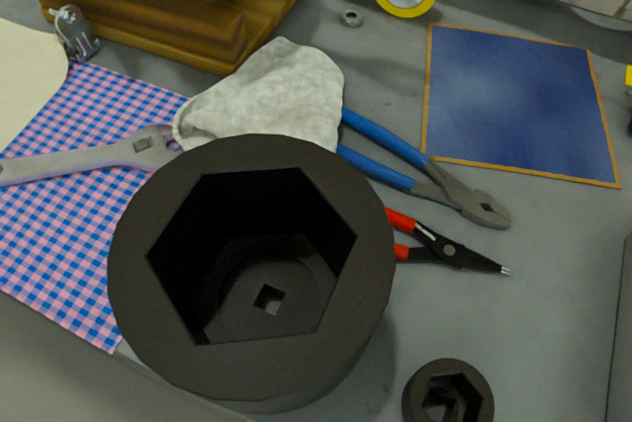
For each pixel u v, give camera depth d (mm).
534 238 375
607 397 310
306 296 322
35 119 430
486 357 325
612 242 374
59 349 1190
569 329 336
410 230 368
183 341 210
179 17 419
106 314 334
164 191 251
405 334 333
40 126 426
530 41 500
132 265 228
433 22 514
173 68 468
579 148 423
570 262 364
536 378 318
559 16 531
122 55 478
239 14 419
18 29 500
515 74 472
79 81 457
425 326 336
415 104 449
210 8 422
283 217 317
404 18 516
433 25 509
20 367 1162
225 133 390
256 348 209
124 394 1139
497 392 313
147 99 444
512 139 427
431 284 353
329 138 388
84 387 1143
